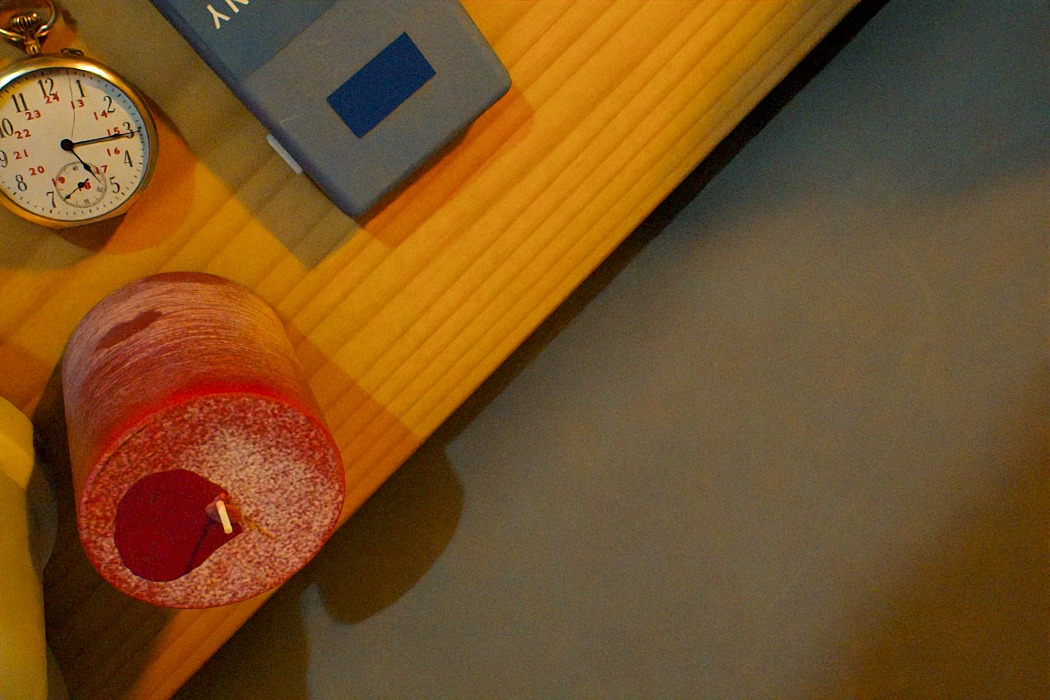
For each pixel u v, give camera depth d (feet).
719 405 1.143
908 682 0.858
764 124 1.357
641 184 1.271
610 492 1.169
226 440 0.917
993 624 0.843
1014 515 0.881
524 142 1.183
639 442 1.184
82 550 1.198
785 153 1.302
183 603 0.973
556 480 1.230
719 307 1.225
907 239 1.111
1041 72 1.126
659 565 1.074
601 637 1.068
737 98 1.269
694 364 1.199
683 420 1.162
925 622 0.877
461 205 1.188
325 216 1.130
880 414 1.014
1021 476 0.896
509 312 1.280
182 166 1.046
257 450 0.934
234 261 1.112
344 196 1.069
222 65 0.965
